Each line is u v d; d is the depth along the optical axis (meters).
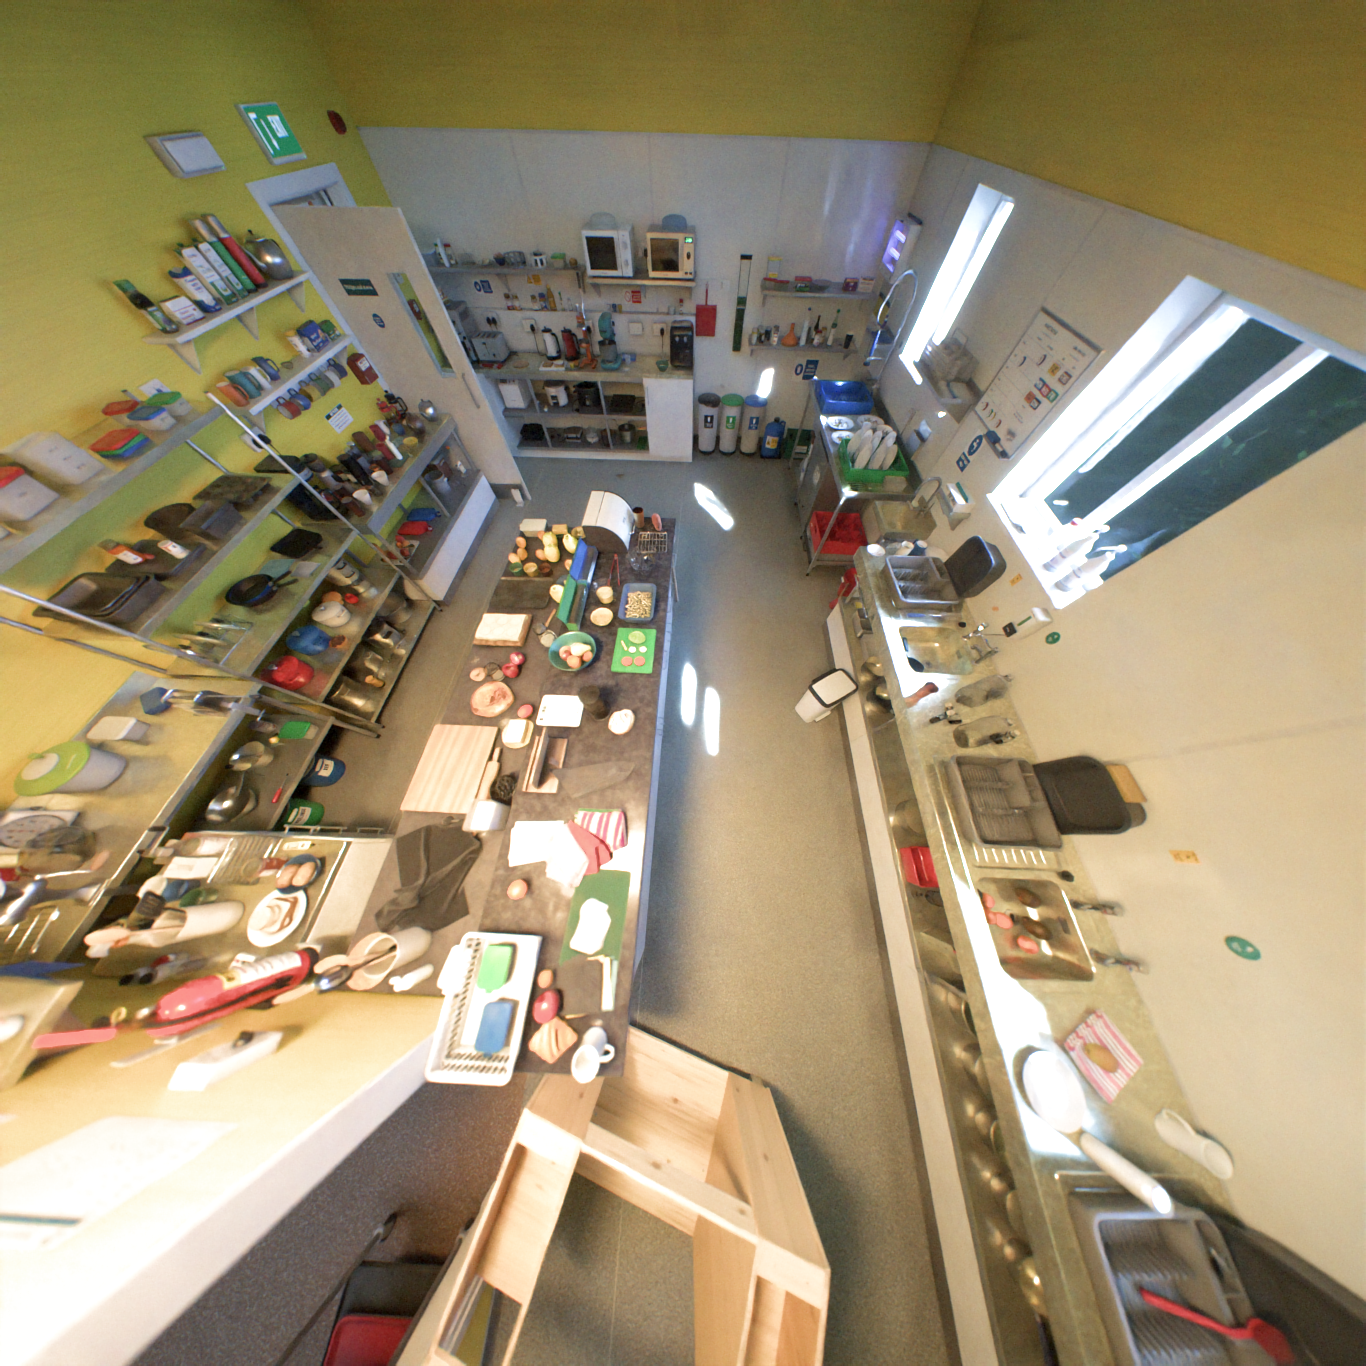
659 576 1.903
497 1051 0.944
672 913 1.993
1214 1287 0.808
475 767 1.454
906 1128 1.597
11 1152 0.545
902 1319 1.347
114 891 1.261
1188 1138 0.935
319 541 2.132
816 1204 1.485
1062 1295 0.865
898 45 2.124
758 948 1.920
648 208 2.748
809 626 3.010
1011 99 1.779
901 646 1.807
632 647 1.657
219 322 1.702
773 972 1.870
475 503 3.350
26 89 1.256
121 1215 0.470
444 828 1.362
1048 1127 0.993
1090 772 1.317
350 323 2.470
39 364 1.321
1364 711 0.777
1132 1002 1.131
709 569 3.324
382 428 2.700
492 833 1.360
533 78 2.270
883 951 1.878
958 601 1.852
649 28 2.109
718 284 3.116
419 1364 0.921
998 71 1.867
